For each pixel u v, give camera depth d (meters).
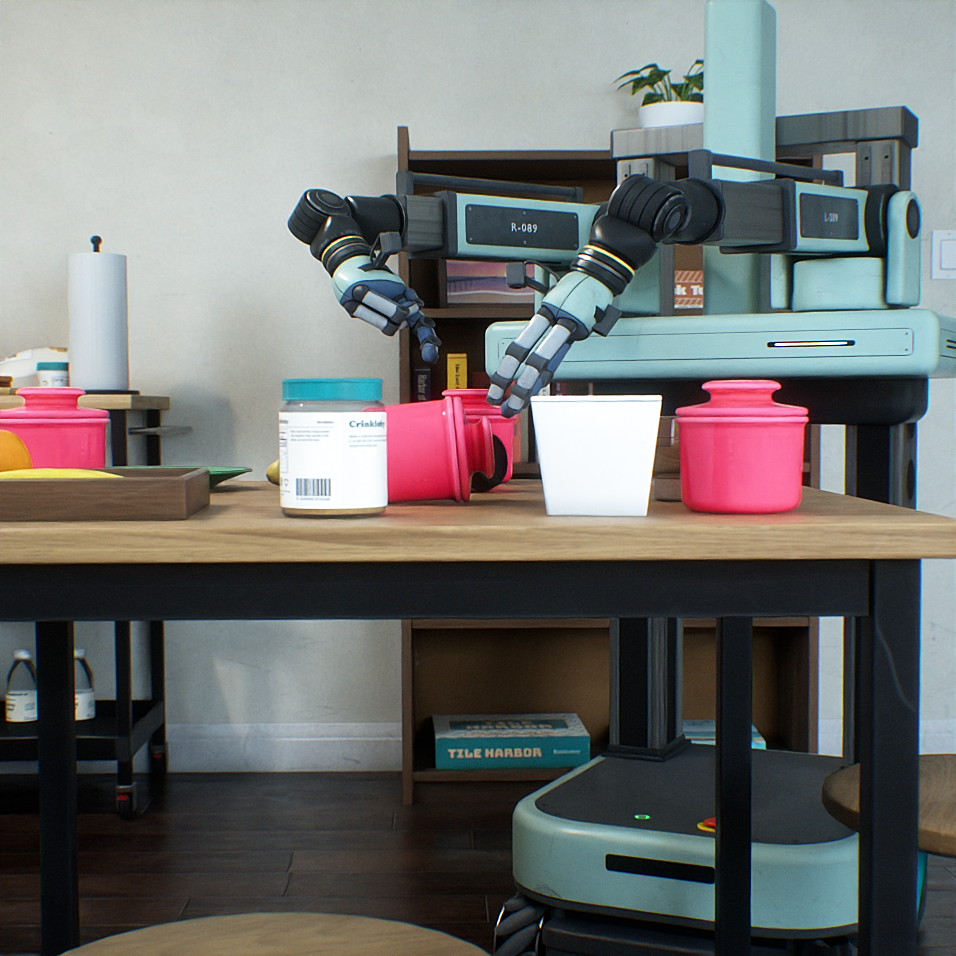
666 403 2.263
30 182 3.231
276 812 2.961
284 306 3.252
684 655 3.282
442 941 1.030
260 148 3.233
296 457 1.151
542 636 3.276
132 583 1.116
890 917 1.130
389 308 1.761
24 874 2.573
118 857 2.668
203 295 3.249
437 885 2.504
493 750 3.037
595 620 3.000
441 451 1.288
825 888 1.866
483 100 3.233
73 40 3.215
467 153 2.946
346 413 1.143
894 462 2.167
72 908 1.732
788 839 1.909
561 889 1.982
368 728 3.299
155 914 2.366
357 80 3.228
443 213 1.940
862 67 3.239
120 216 3.237
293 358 3.259
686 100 3.060
